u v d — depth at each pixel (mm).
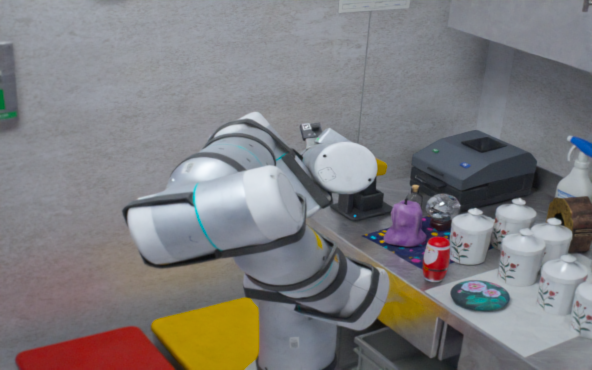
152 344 1969
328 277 1148
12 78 1679
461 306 1742
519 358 1578
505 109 2516
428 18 2274
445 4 2287
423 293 1786
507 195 2259
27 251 1878
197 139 2020
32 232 1867
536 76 2391
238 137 1250
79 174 1878
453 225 1903
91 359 1884
